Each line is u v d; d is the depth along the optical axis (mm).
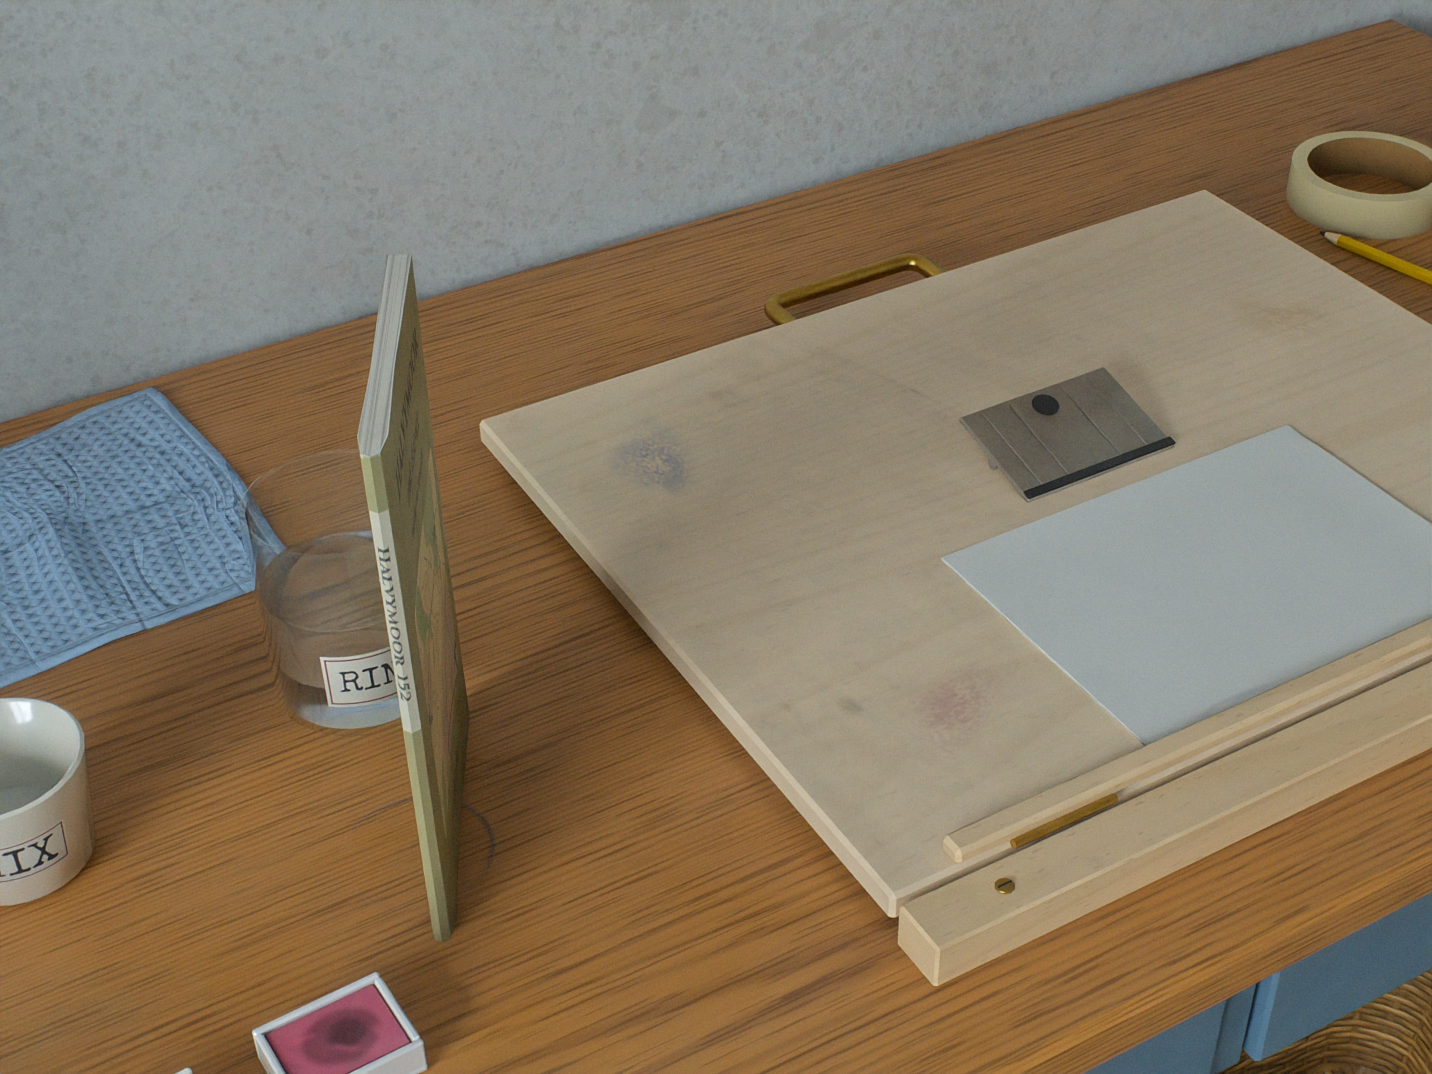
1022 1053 730
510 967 767
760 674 866
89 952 778
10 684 904
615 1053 734
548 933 780
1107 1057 755
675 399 1038
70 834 790
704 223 1233
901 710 845
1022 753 823
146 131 1054
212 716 884
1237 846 809
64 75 1017
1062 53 1347
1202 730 820
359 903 795
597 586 952
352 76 1097
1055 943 771
